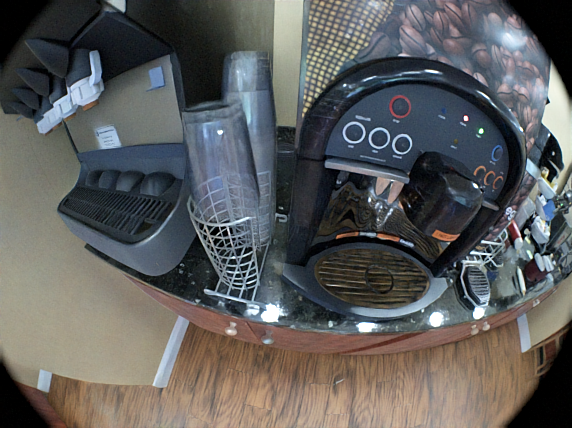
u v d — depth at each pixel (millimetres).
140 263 190
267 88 478
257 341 696
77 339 242
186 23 111
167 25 91
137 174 260
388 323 257
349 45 111
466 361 575
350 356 839
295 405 634
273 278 331
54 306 197
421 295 267
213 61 190
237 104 183
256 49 316
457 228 136
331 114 144
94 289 363
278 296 305
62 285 243
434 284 279
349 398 638
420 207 160
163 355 689
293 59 489
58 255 243
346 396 651
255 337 567
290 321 272
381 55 109
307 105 163
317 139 167
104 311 389
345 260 336
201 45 152
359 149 181
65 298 244
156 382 566
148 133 207
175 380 674
